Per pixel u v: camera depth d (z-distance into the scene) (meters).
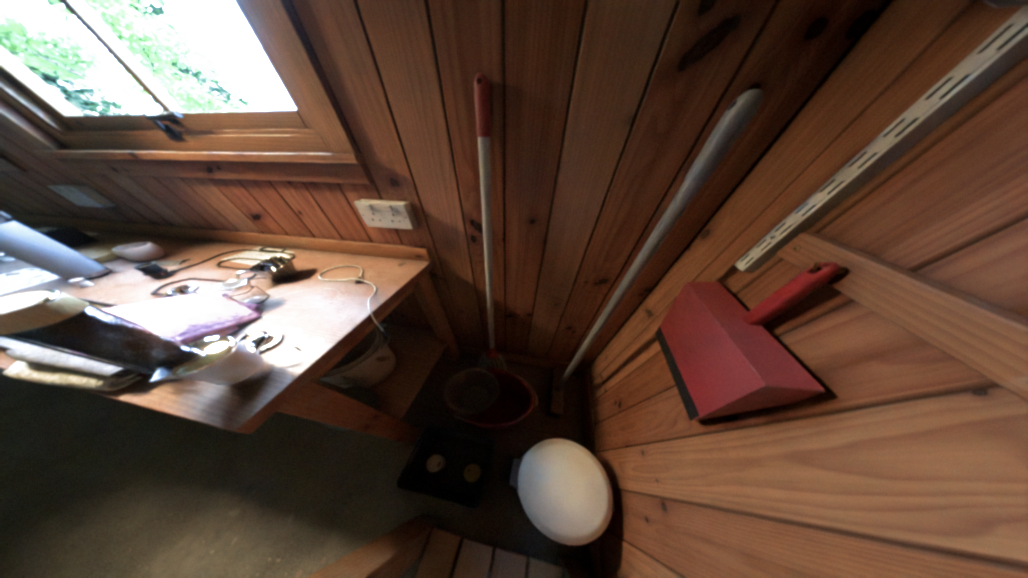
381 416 0.674
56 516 0.765
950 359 0.170
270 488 0.824
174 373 0.288
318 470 0.869
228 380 0.336
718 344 0.314
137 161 0.641
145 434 0.976
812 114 0.310
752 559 0.270
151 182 0.712
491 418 1.024
